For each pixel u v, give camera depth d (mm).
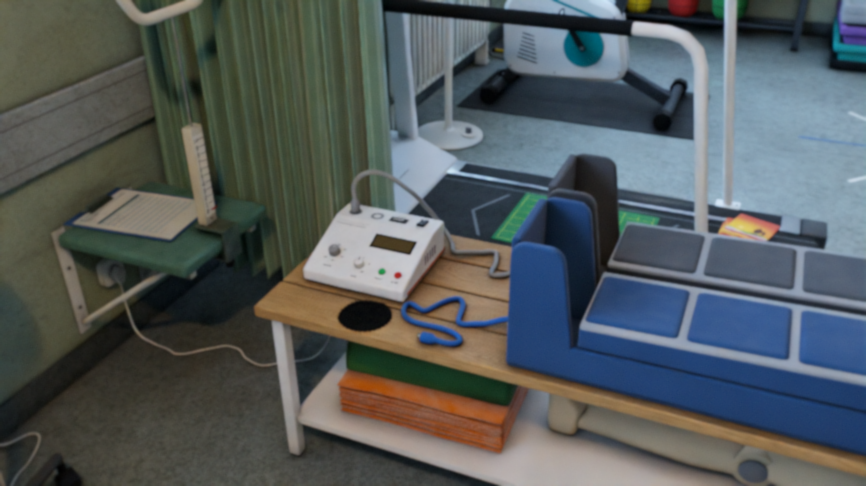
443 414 1851
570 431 1871
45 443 2061
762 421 1416
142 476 1961
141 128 2339
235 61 2135
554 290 1459
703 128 1964
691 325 1459
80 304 2242
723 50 4960
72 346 2252
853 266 1603
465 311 1762
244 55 2085
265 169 2276
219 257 2075
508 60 4203
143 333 2468
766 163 3512
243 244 2440
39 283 2100
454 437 1878
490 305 1781
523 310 1509
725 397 1423
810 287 1545
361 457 2010
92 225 2086
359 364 1929
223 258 2071
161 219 2112
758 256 1653
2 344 2028
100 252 2010
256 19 2019
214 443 2057
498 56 4889
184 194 2248
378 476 1955
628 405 1501
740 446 1721
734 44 2532
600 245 1869
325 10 1919
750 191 3277
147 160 2388
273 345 2411
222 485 1934
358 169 2122
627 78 4036
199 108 2276
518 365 1584
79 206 2177
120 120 2228
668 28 1890
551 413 1869
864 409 1328
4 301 2009
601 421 1830
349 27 1934
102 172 2231
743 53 4903
